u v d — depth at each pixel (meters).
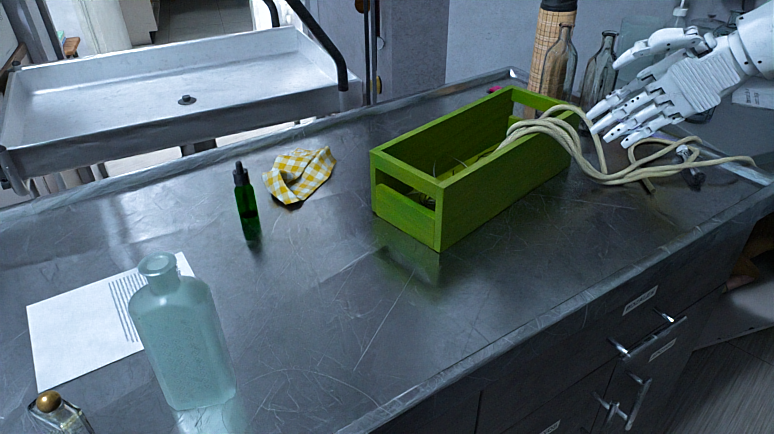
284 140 1.021
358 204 0.842
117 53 1.748
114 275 0.714
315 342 0.617
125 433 0.528
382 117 1.097
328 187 0.884
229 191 0.880
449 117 0.842
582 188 0.869
